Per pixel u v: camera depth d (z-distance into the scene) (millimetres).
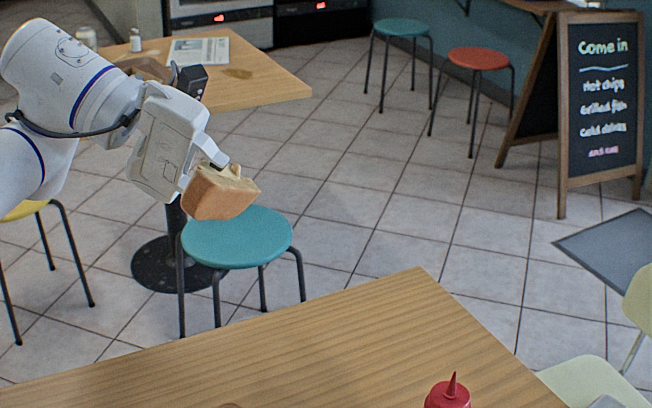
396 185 2959
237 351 1002
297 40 4554
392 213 2754
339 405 913
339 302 1110
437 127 3499
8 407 872
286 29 4471
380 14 4742
